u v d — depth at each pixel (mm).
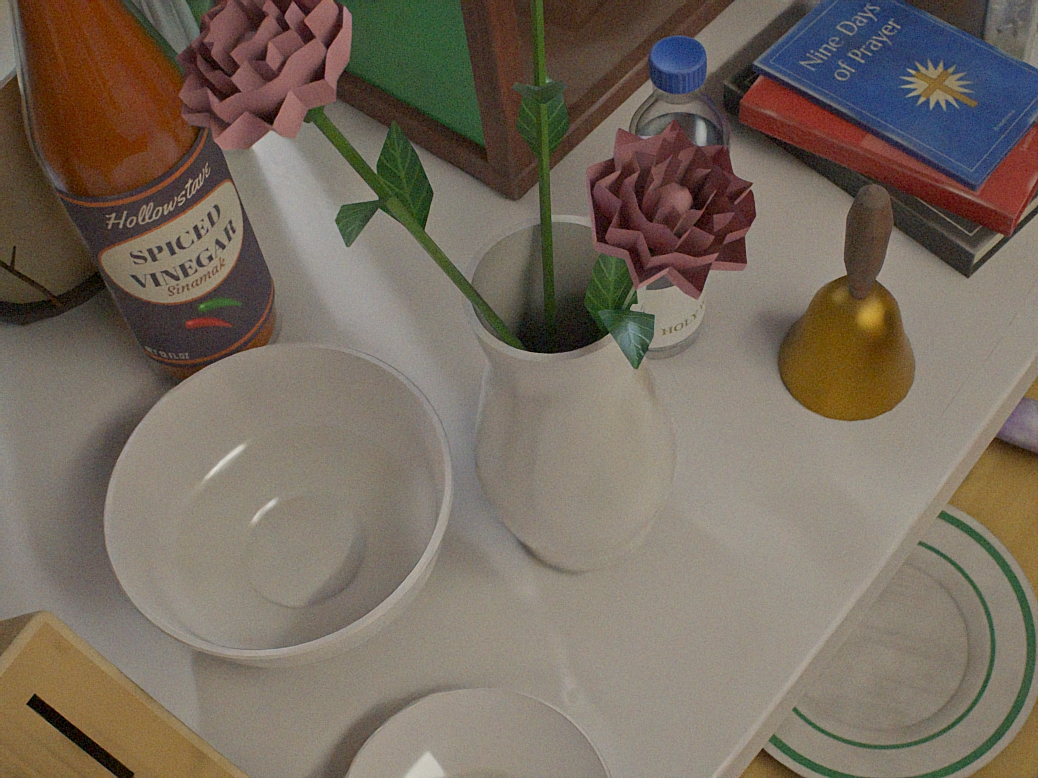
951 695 732
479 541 547
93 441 591
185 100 306
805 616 516
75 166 481
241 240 554
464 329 607
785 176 642
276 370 544
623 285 418
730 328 595
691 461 559
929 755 704
